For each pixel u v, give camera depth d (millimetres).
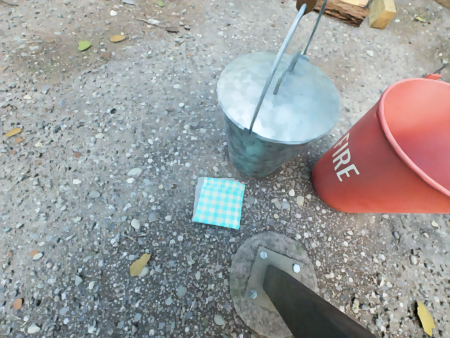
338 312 187
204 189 444
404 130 380
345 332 136
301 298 210
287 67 214
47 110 516
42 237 380
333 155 378
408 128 373
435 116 331
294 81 258
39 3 745
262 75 259
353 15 859
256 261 382
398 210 299
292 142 234
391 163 239
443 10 1086
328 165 396
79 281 350
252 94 245
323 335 156
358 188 320
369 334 150
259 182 478
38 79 565
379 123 251
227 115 246
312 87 259
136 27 728
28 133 481
